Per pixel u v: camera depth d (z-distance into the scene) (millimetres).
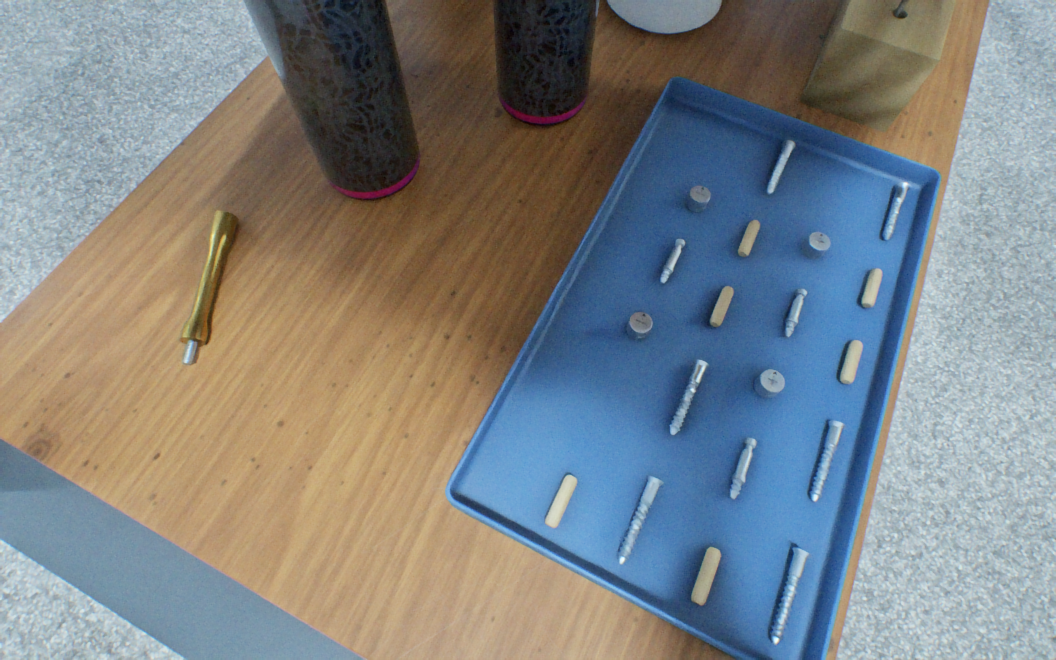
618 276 408
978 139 790
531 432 359
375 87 350
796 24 528
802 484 349
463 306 399
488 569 328
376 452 355
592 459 353
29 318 388
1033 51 867
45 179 730
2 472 363
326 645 326
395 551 331
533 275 410
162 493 342
